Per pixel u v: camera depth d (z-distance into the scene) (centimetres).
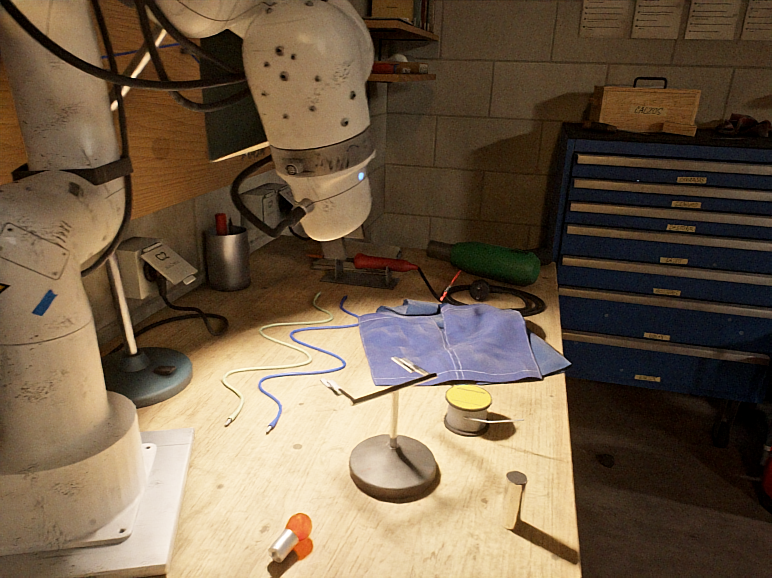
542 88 208.7
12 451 45.7
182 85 38.1
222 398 70.4
